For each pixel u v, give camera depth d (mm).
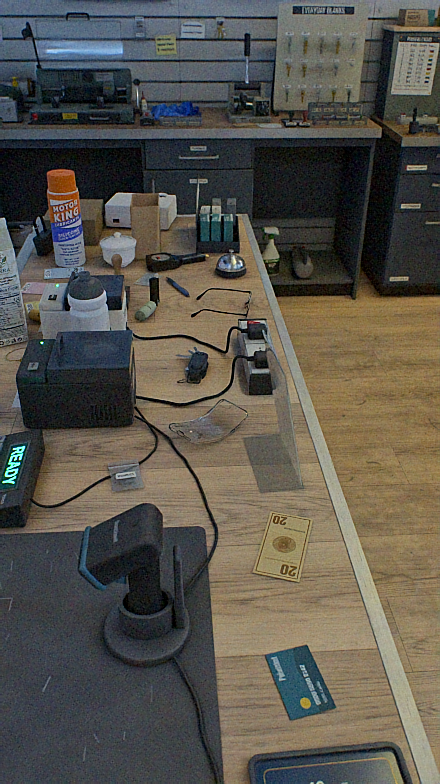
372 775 676
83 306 1284
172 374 1362
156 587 778
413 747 707
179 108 3283
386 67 3479
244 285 1756
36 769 681
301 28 3262
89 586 886
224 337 1503
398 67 3423
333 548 952
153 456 1130
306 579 903
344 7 3227
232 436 1181
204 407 1259
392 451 2512
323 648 811
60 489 1056
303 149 3743
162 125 3172
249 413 1244
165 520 998
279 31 3262
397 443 2556
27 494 992
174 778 675
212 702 746
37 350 1207
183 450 1145
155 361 1407
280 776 675
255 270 1846
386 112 3535
